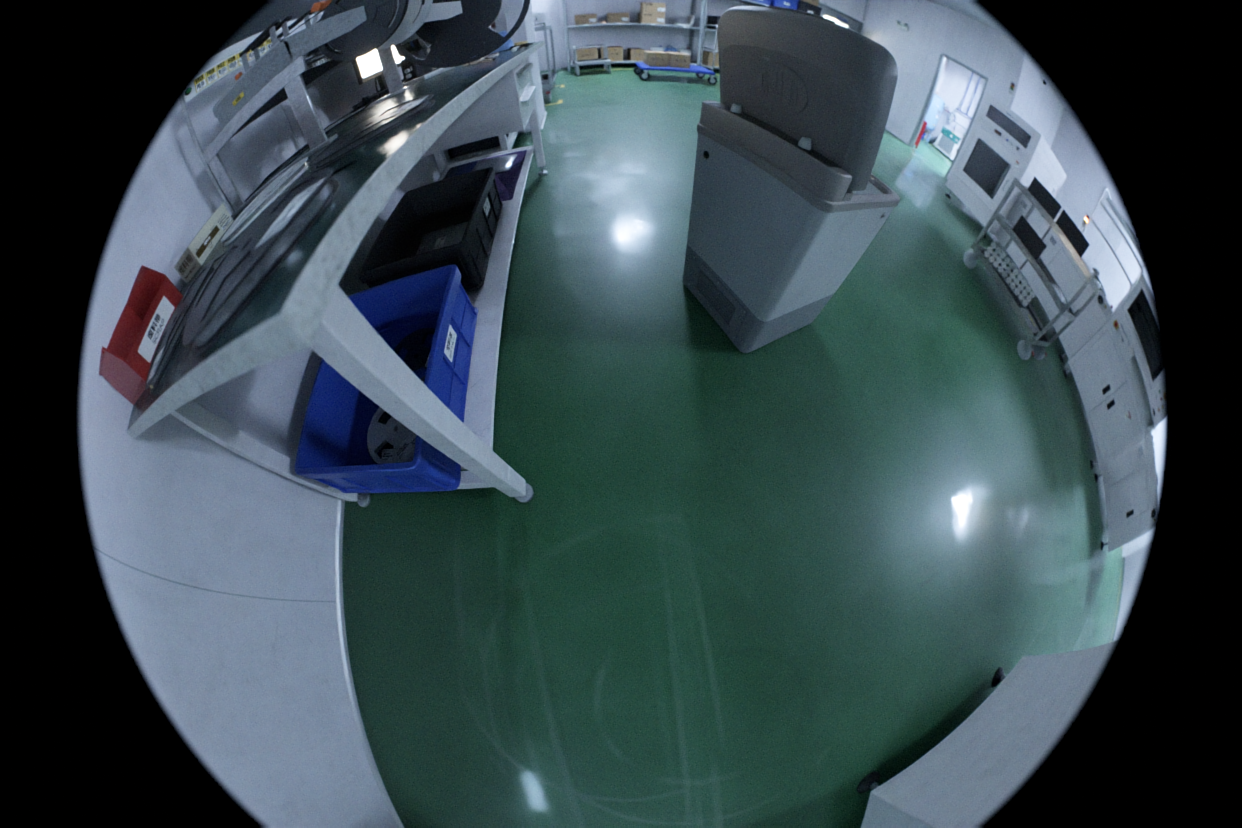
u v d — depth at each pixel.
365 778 0.353
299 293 0.103
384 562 0.721
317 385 0.554
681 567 0.734
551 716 0.578
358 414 0.690
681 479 0.821
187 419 0.219
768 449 0.849
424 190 0.894
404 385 0.308
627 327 1.012
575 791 0.475
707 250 0.864
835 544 0.736
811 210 0.491
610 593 0.712
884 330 1.029
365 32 0.148
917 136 2.544
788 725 0.538
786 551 0.738
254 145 0.259
